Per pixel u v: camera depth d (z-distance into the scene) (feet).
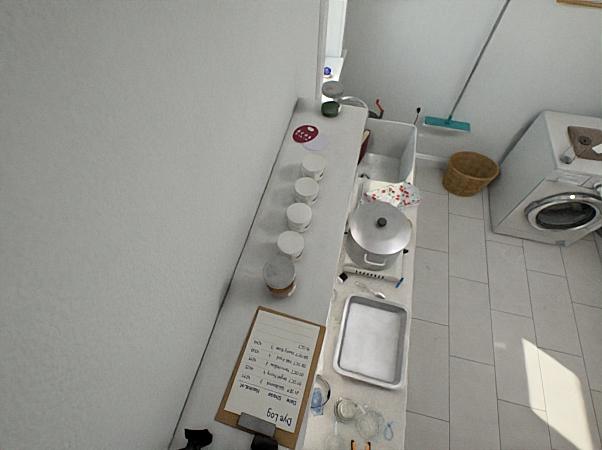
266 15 2.135
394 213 4.780
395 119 9.310
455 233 9.149
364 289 5.136
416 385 7.099
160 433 1.815
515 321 7.865
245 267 2.592
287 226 2.799
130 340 1.334
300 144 3.317
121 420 1.389
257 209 2.909
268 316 2.373
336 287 5.147
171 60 1.225
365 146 7.873
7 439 0.858
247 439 1.991
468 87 8.041
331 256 2.653
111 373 1.251
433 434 6.628
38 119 0.766
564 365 7.355
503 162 9.283
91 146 0.936
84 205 0.954
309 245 2.704
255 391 2.115
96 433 1.234
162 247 1.434
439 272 8.518
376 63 8.073
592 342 7.629
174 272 1.593
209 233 1.929
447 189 9.864
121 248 1.159
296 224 2.645
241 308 2.417
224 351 2.257
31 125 0.752
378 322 4.850
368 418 4.213
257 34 2.045
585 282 8.423
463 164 9.879
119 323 1.237
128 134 1.077
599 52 6.780
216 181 1.875
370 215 4.739
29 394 0.898
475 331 7.728
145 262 1.327
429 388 7.071
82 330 1.050
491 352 7.483
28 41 0.709
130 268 1.235
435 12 6.862
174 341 1.753
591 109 7.795
